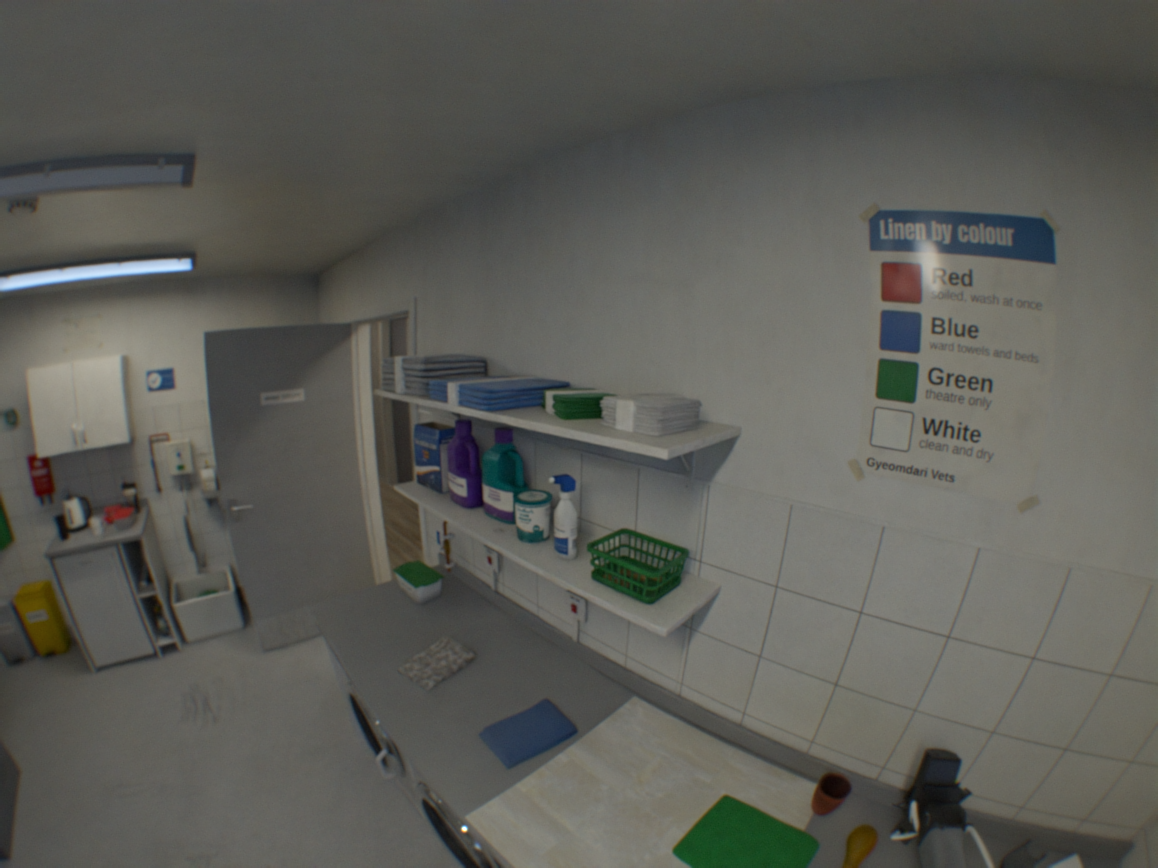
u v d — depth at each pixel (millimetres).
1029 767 462
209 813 1075
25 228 663
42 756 784
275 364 2194
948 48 403
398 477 5861
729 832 697
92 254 1199
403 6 469
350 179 1223
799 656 873
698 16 515
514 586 1607
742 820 724
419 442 1645
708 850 658
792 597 878
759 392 888
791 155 739
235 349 2009
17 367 1365
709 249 912
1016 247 483
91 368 1674
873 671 749
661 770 916
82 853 511
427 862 1186
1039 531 511
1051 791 405
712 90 757
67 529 1609
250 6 358
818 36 500
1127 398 372
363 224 1789
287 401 2279
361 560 2754
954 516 632
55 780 726
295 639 2438
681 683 1121
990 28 308
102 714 1279
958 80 461
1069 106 323
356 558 2726
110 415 1815
